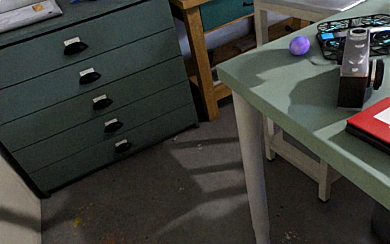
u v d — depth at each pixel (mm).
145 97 1588
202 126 1879
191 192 1487
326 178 1193
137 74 1504
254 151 718
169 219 1390
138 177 1644
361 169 356
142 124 1662
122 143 1664
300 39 566
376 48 550
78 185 1693
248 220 1304
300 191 1366
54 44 1281
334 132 408
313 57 572
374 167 352
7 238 1169
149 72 1526
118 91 1505
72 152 1564
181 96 1680
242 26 2298
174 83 1620
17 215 1327
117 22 1344
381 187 339
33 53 1265
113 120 1571
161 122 1709
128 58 1444
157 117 1684
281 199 1353
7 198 1308
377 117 386
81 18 1283
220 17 1573
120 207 1506
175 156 1714
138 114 1619
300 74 535
